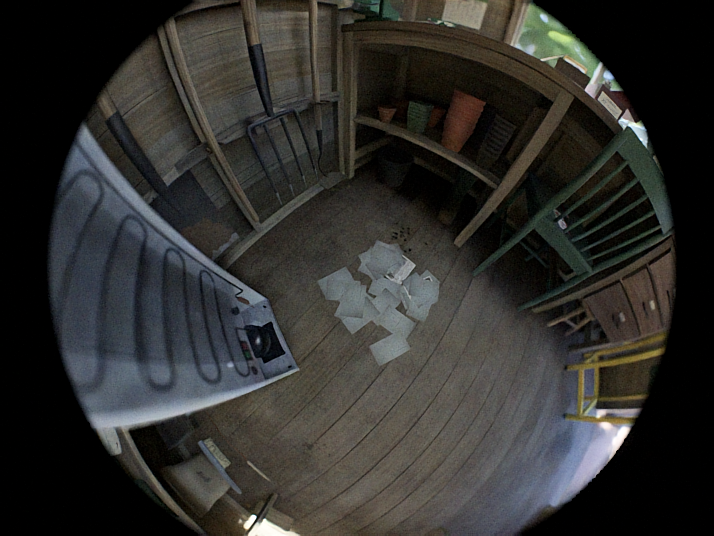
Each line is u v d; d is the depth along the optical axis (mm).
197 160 318
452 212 839
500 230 913
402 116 705
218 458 282
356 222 850
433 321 653
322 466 370
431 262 773
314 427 450
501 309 681
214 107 272
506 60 152
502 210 743
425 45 241
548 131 221
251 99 344
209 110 267
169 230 199
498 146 417
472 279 746
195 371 158
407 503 273
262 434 407
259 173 592
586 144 252
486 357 582
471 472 326
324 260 748
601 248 325
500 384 521
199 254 280
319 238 797
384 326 638
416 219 884
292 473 337
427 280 729
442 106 720
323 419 469
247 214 638
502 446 369
